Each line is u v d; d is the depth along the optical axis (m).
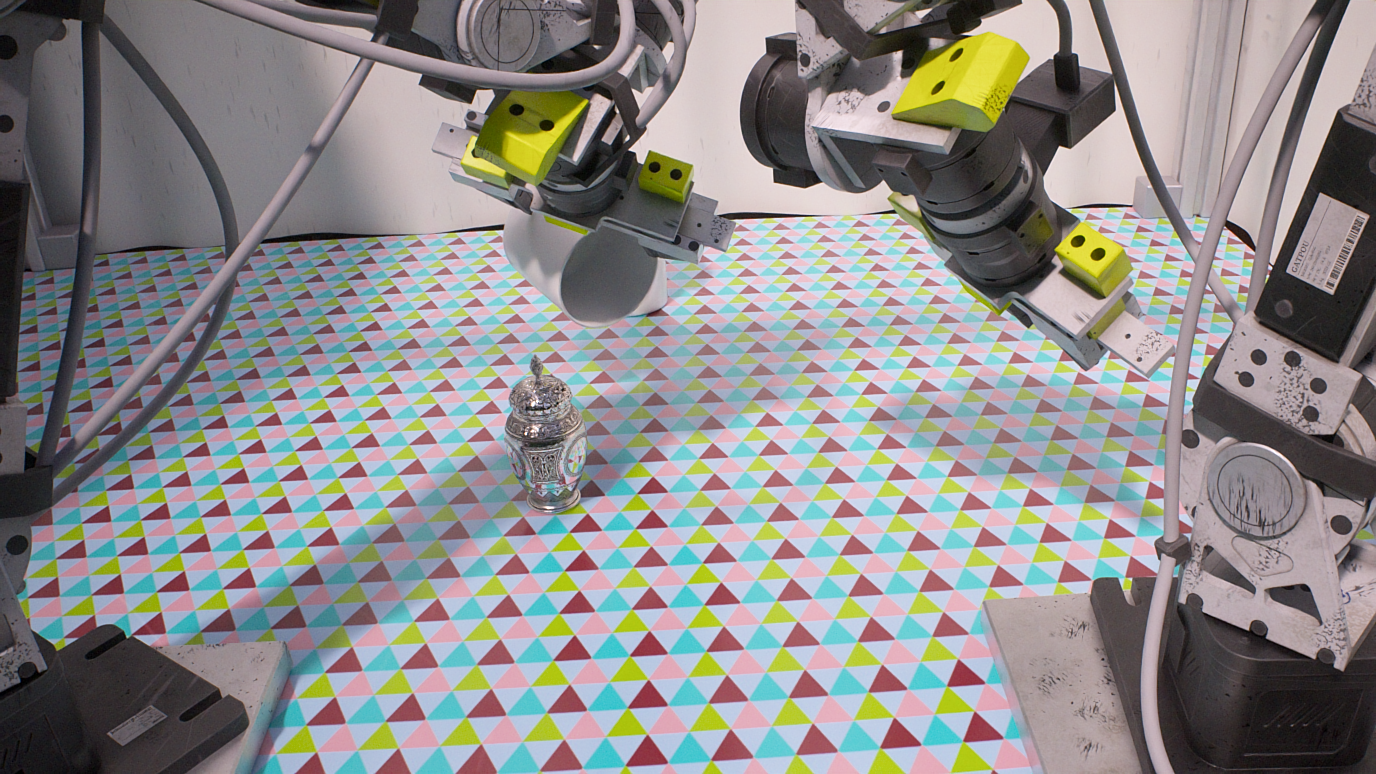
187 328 0.483
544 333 0.999
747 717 0.598
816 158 0.565
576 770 0.566
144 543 0.730
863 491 0.782
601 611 0.673
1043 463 0.811
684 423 0.862
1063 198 1.267
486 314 1.035
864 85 0.543
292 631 0.656
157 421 0.871
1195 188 1.230
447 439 0.844
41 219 1.147
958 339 0.984
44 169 1.147
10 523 0.458
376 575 0.702
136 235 1.198
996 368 0.937
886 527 0.745
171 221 1.187
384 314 1.038
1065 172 1.252
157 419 0.874
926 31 0.541
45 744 0.490
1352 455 0.444
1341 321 0.426
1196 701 0.527
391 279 1.110
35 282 1.125
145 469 0.810
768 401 0.891
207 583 0.694
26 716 0.479
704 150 1.215
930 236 0.646
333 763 0.567
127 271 1.144
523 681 0.621
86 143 0.443
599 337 0.991
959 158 0.529
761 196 1.253
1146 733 0.469
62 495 0.543
